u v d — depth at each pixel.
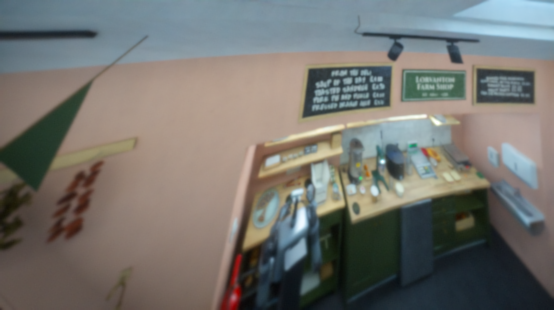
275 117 1.667
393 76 2.084
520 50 2.228
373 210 2.516
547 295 2.953
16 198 1.183
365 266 2.523
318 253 1.968
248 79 1.577
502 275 2.991
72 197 1.254
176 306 1.527
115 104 1.347
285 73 1.678
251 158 2.207
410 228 2.690
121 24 0.638
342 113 1.869
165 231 1.475
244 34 0.842
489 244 3.241
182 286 1.530
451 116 3.707
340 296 2.540
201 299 1.572
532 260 3.095
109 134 1.350
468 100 2.509
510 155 3.120
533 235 2.936
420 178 2.996
